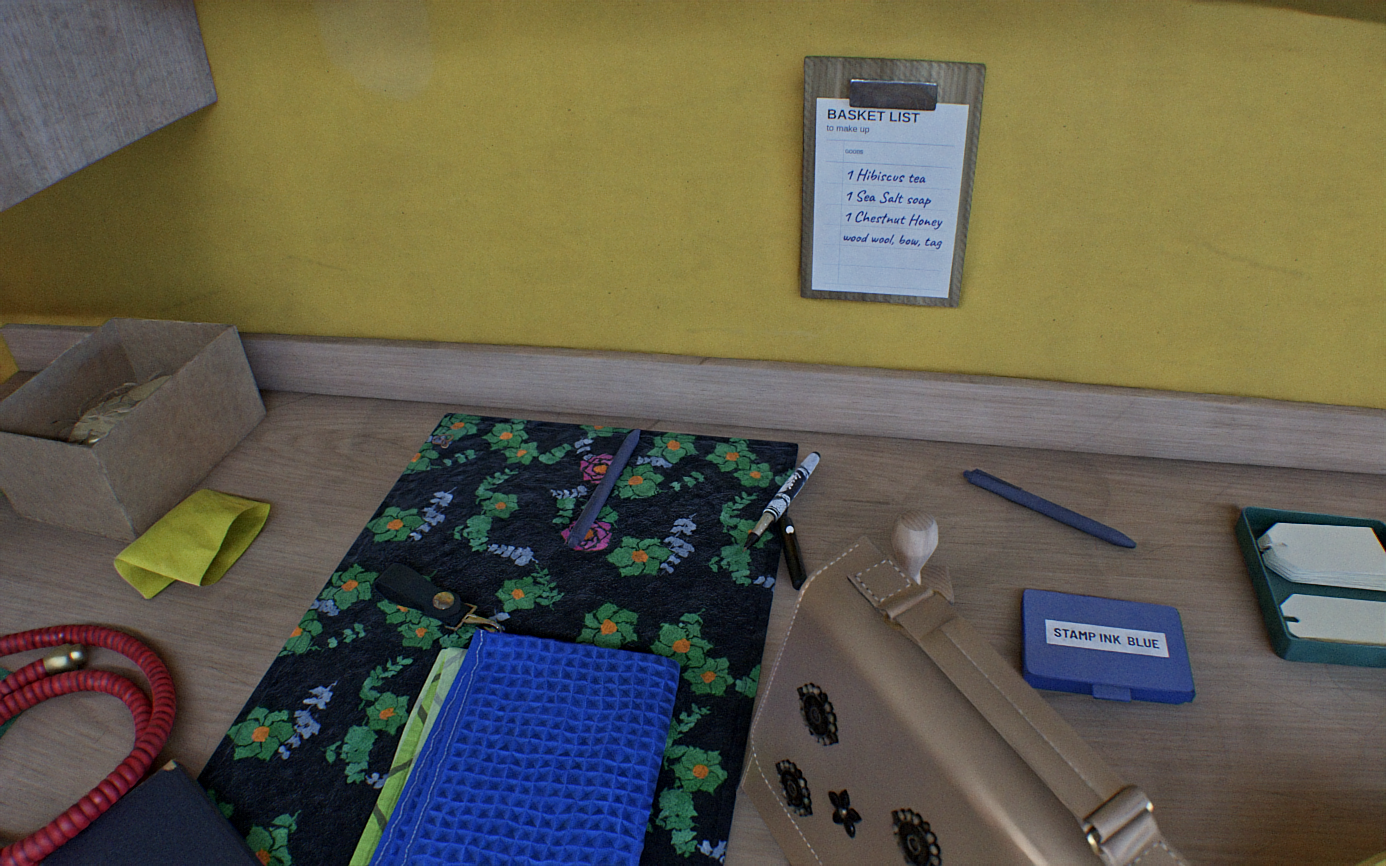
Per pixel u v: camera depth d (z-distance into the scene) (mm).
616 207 655
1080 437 672
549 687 494
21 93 465
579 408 751
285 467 710
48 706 497
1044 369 666
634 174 637
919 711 302
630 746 457
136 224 749
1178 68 513
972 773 280
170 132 682
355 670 524
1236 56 499
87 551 625
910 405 686
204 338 737
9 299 844
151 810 414
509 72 606
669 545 611
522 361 733
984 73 537
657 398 729
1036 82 541
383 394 786
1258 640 508
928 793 297
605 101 607
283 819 434
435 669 521
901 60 545
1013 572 577
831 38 552
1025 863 255
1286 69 495
